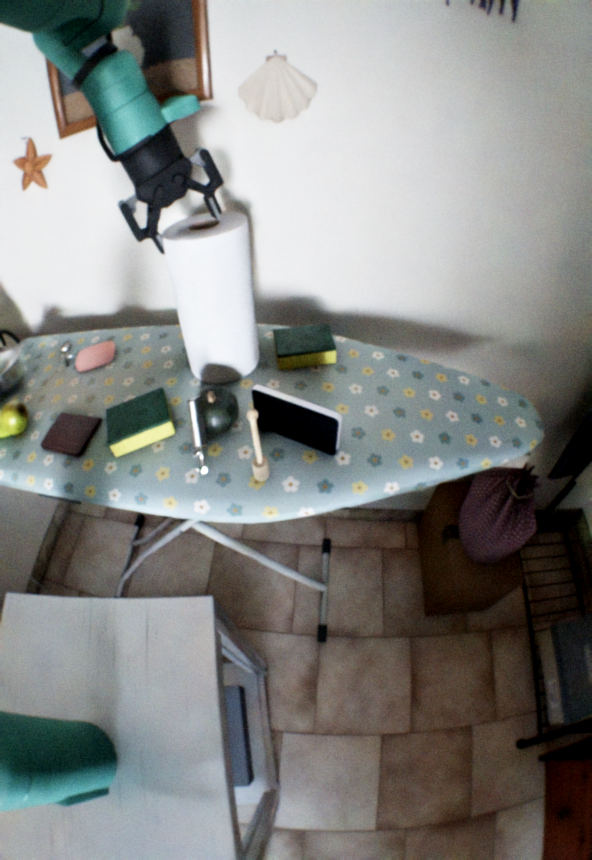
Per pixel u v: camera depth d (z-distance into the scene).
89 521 1.378
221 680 0.391
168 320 0.797
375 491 0.444
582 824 0.380
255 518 0.432
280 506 0.431
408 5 0.284
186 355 0.618
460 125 0.425
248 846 0.342
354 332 0.784
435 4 0.272
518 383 0.822
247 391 0.553
